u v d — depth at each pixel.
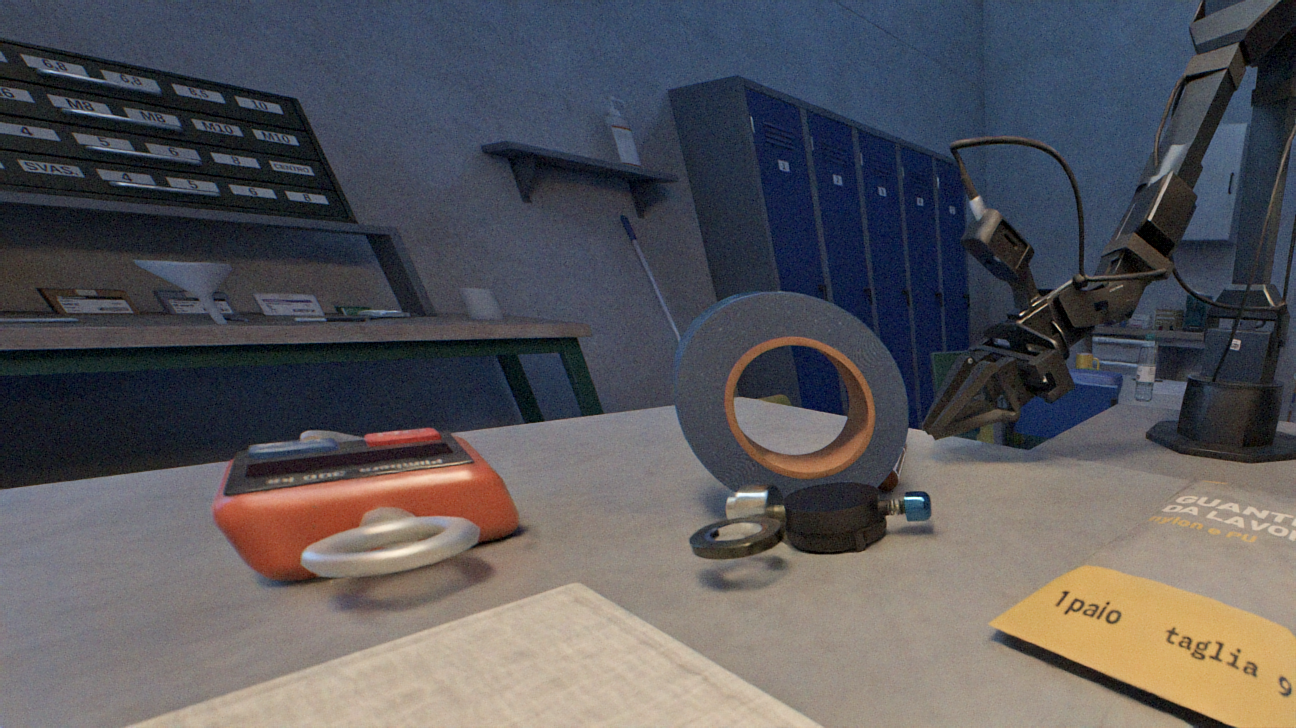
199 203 1.374
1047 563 0.297
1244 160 3.236
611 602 0.238
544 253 2.097
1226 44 0.459
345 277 1.707
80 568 0.245
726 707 0.182
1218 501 0.332
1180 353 4.018
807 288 2.584
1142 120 3.549
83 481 0.339
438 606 0.231
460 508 0.270
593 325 2.285
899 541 0.314
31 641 0.198
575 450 0.450
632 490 0.370
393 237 1.609
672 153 2.379
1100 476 0.452
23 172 1.162
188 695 0.177
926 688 0.197
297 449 0.269
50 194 1.190
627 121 2.217
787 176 2.368
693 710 0.180
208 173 1.341
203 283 1.182
